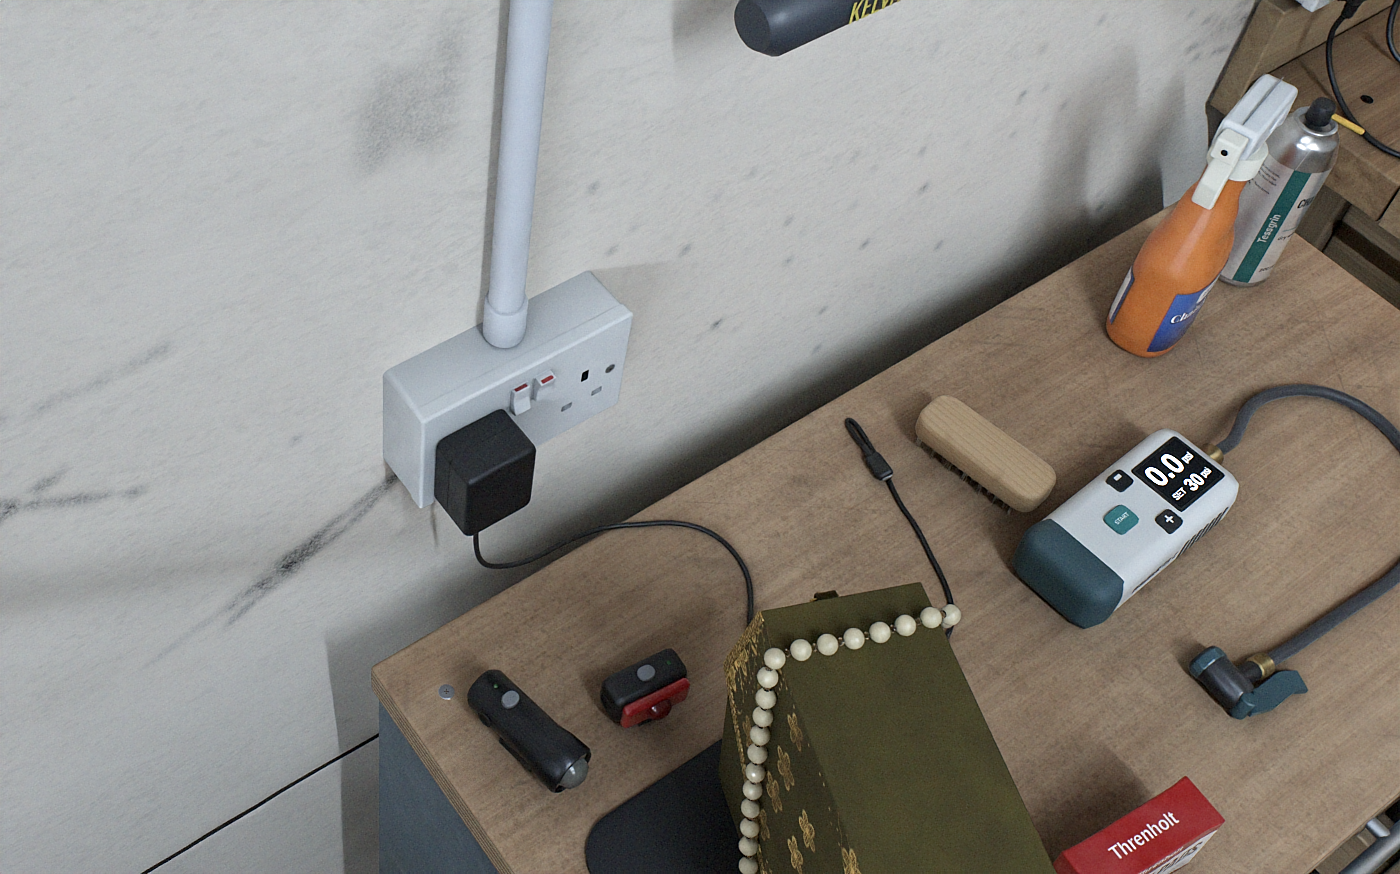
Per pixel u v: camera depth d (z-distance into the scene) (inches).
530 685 39.85
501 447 36.30
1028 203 51.32
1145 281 45.49
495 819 37.60
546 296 38.09
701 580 41.95
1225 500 42.26
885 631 32.13
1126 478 42.25
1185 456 42.86
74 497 32.98
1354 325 48.39
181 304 31.01
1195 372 47.01
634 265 39.80
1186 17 49.05
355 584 42.16
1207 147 57.24
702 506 43.45
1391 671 40.84
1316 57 53.41
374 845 54.75
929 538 43.01
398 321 35.54
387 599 43.73
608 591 41.65
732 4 35.03
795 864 32.88
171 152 28.24
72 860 43.05
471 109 32.23
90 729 39.24
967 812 30.17
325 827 51.35
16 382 29.77
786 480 44.08
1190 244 44.43
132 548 35.32
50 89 25.81
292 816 49.27
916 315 51.98
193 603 38.21
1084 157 51.51
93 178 27.58
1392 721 39.94
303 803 49.08
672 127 36.80
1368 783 38.85
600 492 47.03
